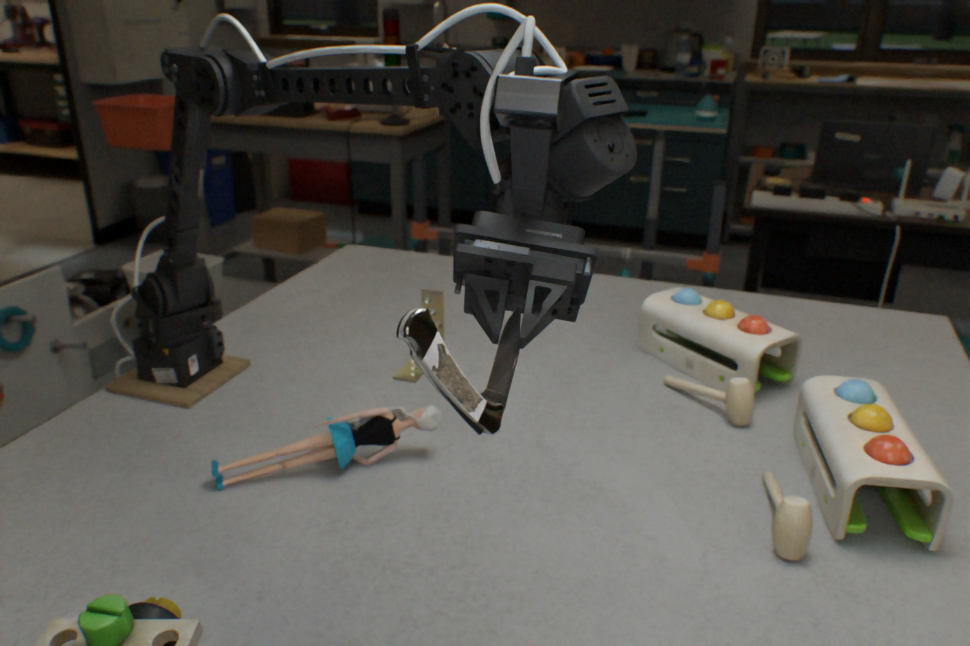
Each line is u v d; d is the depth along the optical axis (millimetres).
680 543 891
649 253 2169
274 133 2853
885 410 939
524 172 559
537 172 557
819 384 1044
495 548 881
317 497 966
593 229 4542
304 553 871
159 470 1018
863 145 2458
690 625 776
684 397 1208
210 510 941
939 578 840
